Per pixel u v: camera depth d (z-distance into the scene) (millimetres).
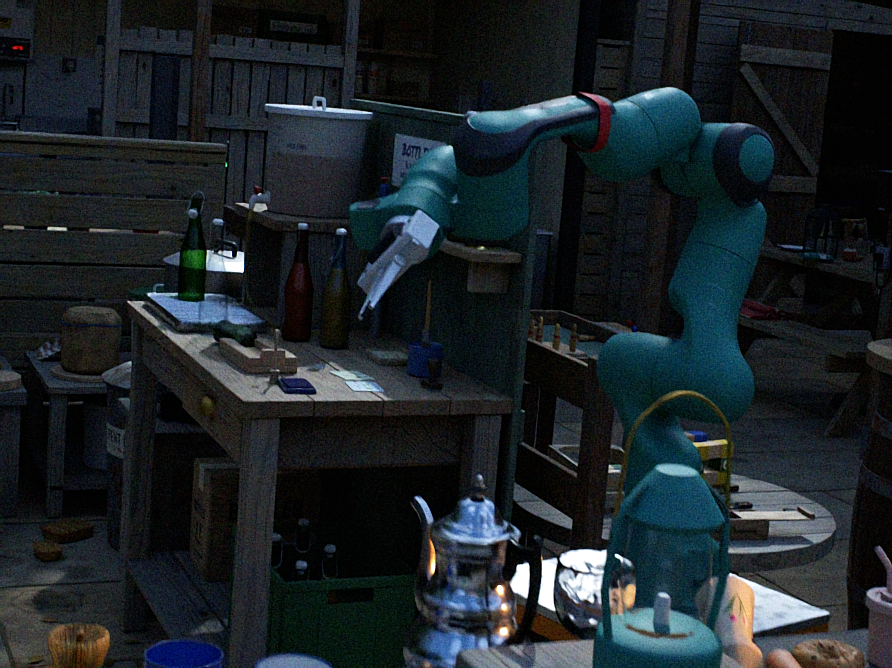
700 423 7347
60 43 10472
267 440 3047
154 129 7198
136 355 4022
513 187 2056
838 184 13965
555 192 9660
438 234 2050
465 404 3200
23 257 5506
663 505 1455
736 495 3934
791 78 9819
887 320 6731
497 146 2015
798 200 10049
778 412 7758
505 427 3281
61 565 4623
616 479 3718
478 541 1652
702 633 1494
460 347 3505
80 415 5685
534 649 1583
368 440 3199
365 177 4094
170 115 7217
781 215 9981
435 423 3254
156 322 3775
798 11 9897
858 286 8083
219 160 5728
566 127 2095
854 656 1913
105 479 5165
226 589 3945
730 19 9707
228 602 3853
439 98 11400
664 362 2254
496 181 2041
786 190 9939
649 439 2284
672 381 2237
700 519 1453
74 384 5034
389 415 3132
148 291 5511
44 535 4854
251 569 3080
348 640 3305
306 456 3150
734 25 9726
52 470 5036
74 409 5672
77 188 5539
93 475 5200
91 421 5251
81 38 10521
